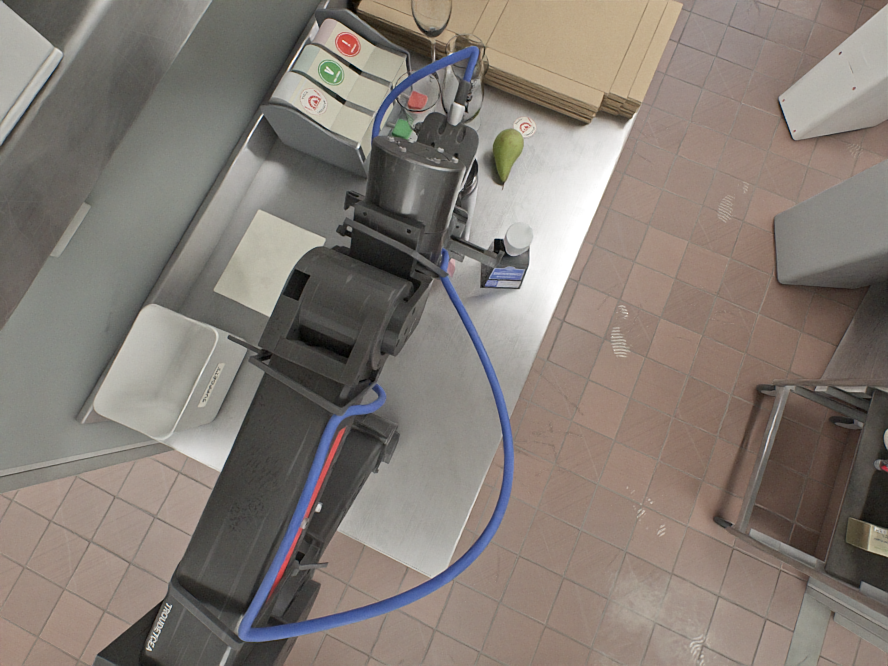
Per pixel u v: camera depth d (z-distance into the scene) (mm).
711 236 1607
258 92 637
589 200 678
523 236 479
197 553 182
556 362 1531
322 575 1416
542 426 1493
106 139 159
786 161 1657
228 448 617
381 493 604
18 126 132
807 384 1256
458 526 596
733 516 1435
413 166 192
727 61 1738
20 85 127
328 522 324
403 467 610
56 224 155
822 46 1743
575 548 1424
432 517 598
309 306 183
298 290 197
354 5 734
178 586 180
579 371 1525
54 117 140
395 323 192
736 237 1608
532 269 659
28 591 1418
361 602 1401
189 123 543
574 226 671
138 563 1429
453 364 635
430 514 599
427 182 198
